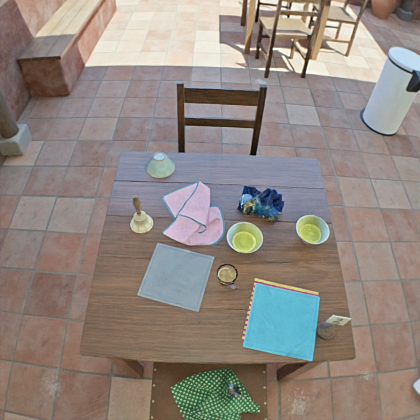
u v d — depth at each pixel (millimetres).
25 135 2396
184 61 3223
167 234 1182
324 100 2943
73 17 2939
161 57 3260
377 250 2045
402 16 4441
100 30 3467
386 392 1530
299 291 1080
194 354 954
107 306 1027
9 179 2274
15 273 1856
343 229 2129
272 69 3202
